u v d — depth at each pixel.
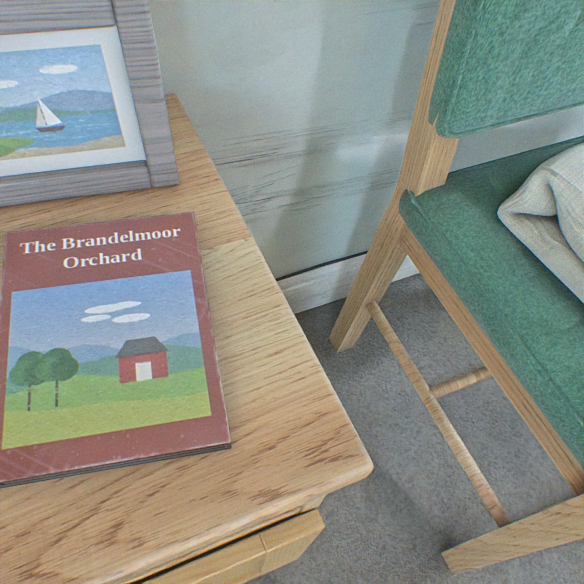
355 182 0.782
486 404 0.961
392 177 0.808
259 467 0.328
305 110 0.626
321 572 0.804
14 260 0.382
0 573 0.291
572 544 0.843
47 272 0.378
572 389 0.460
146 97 0.381
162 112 0.392
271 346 0.372
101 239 0.396
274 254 0.860
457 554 0.768
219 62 0.529
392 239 0.654
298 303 1.008
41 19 0.331
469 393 0.971
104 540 0.302
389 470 0.890
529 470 0.902
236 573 0.621
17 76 0.363
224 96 0.565
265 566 0.605
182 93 0.542
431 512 0.858
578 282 0.488
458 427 0.935
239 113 0.592
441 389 0.745
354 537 0.832
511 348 0.490
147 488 0.318
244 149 0.641
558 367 0.469
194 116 0.572
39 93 0.374
